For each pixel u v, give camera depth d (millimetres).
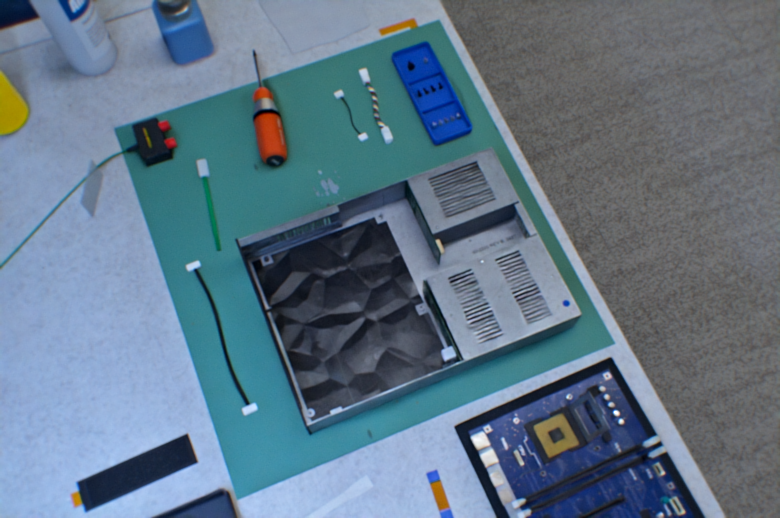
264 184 944
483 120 976
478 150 960
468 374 852
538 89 1987
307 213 929
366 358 858
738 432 1655
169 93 996
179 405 844
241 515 801
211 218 923
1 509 805
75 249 915
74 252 914
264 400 843
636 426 822
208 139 968
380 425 832
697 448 1643
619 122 1947
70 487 813
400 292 888
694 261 1804
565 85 1990
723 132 1933
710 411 1672
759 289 1777
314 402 840
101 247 916
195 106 986
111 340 873
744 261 1803
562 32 2052
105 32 972
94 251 914
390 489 809
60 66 1013
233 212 930
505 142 966
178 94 996
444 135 965
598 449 810
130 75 1007
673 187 1877
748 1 2084
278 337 869
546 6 2085
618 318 1753
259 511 802
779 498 1604
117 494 807
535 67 2012
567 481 800
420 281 893
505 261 901
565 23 2063
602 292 1777
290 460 819
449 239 905
